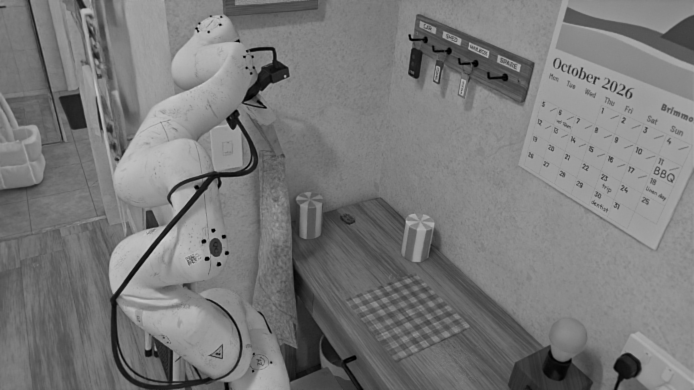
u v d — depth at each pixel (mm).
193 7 1070
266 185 1256
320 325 1315
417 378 1036
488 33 1075
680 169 794
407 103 1369
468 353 1096
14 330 2093
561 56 932
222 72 848
